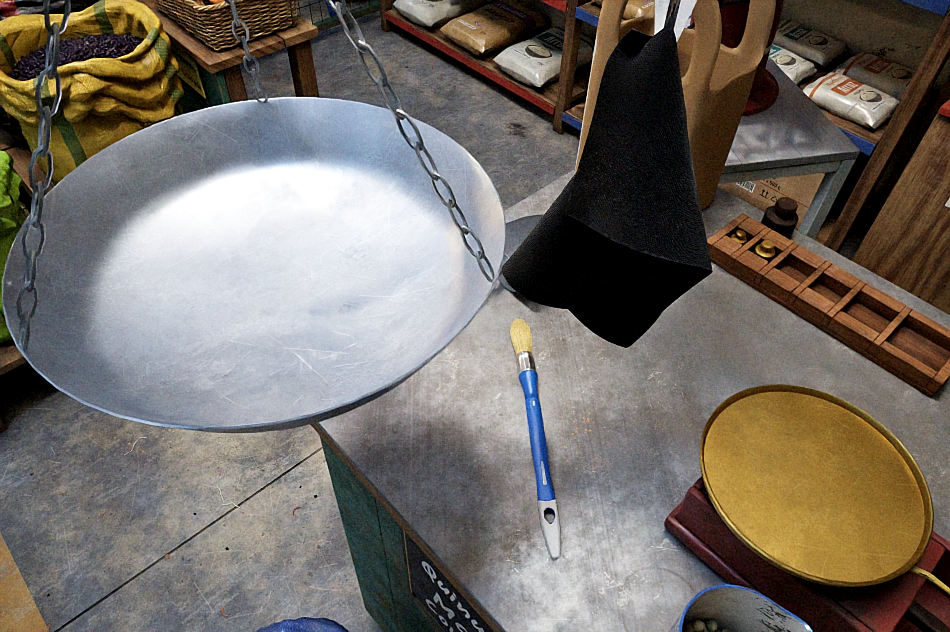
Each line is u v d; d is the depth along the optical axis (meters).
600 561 0.623
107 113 1.424
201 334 0.450
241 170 0.539
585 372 0.765
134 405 0.387
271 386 0.420
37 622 1.395
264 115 0.534
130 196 0.496
